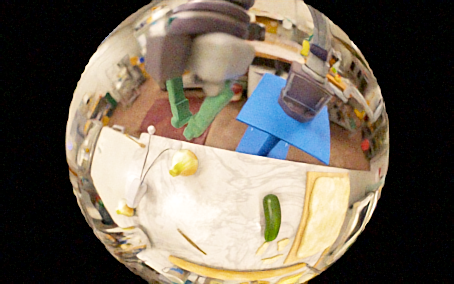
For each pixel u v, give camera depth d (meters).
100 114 1.421
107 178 0.312
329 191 0.198
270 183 0.271
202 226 0.228
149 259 0.121
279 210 0.199
